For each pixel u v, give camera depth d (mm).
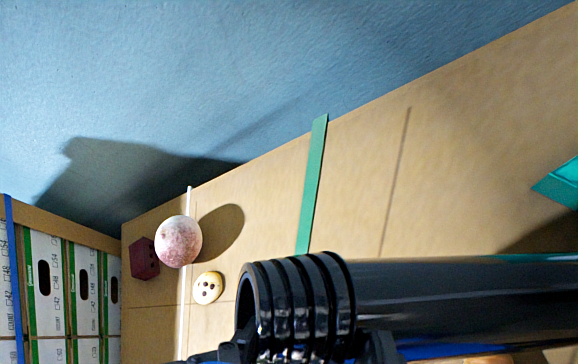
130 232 568
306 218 313
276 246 344
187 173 490
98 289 656
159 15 244
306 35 259
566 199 185
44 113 357
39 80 309
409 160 246
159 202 603
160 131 387
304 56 279
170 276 494
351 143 276
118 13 243
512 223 208
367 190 270
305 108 343
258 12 241
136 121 369
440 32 255
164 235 371
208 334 443
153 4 236
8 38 265
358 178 275
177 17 245
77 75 303
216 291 410
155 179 511
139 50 275
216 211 405
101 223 728
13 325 503
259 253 362
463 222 226
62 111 353
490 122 210
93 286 642
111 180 516
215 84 312
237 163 458
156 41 266
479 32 254
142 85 314
